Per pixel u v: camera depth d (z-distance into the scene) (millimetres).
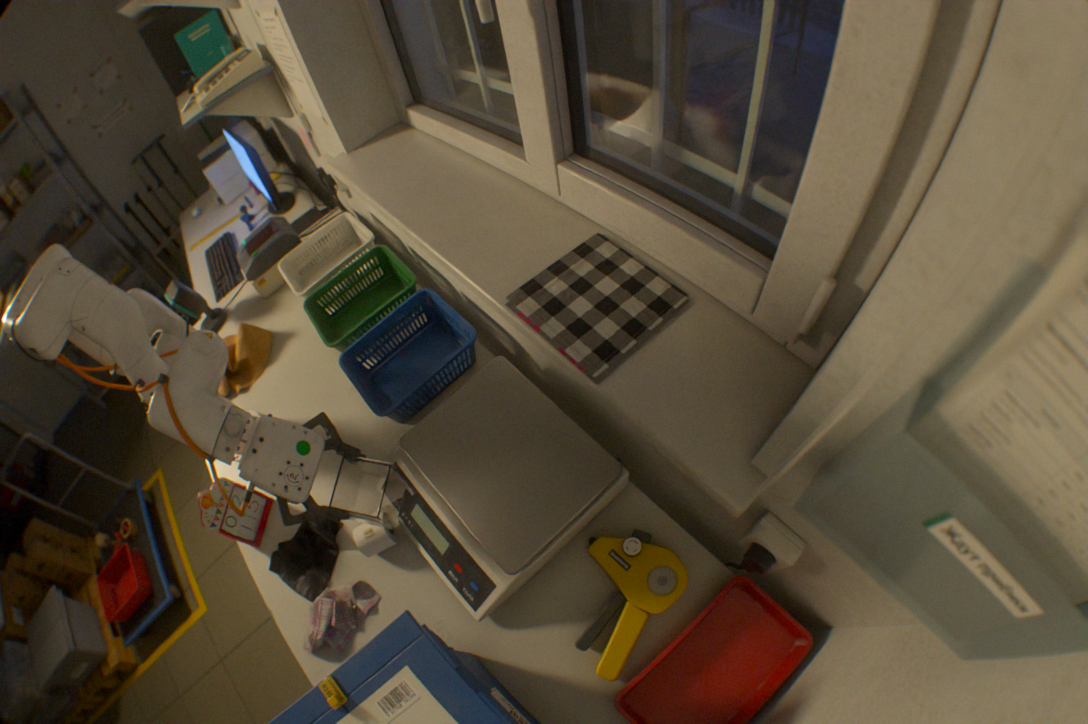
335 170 856
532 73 474
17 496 1654
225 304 1109
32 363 1761
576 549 687
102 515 1713
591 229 646
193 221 1626
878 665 352
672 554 630
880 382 238
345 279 969
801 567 506
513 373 743
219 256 1371
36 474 1827
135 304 439
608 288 581
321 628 625
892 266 205
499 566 610
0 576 953
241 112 938
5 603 889
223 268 1325
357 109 830
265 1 588
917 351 201
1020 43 66
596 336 546
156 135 1810
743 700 521
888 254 313
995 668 180
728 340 524
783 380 488
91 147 1492
